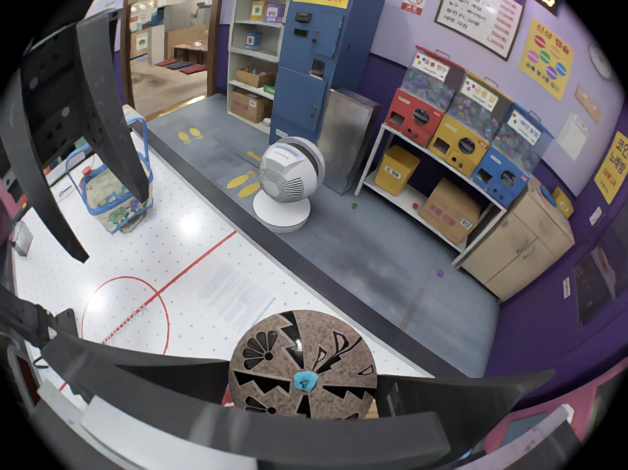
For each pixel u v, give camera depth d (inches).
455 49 41.48
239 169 70.60
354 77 57.99
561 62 20.70
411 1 38.25
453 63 35.96
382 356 16.63
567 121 29.82
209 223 20.98
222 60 89.80
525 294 47.33
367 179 68.67
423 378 3.17
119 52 47.94
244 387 3.65
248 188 66.37
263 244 19.77
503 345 43.89
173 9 108.57
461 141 43.68
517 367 33.19
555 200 39.45
